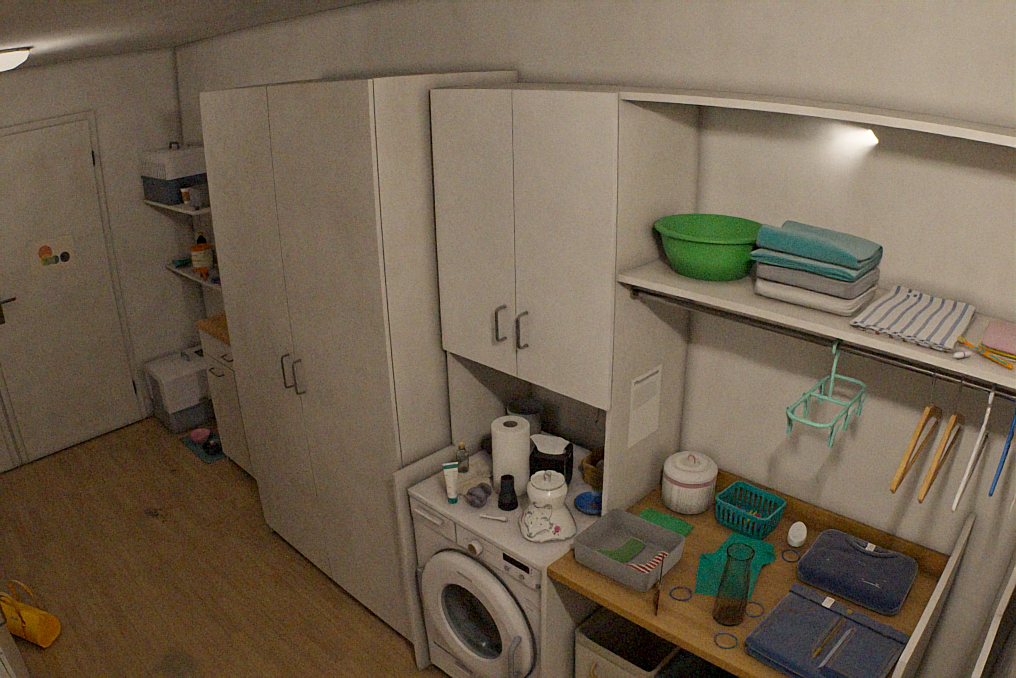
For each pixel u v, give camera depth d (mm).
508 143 1865
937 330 1356
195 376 4408
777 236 1533
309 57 3059
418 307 2234
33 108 3533
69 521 3469
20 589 2921
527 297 1987
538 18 2145
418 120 2039
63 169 3759
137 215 4229
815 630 1551
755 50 1704
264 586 3086
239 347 3004
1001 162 1363
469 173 1999
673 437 2228
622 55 1986
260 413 3047
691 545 1954
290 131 2227
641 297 1883
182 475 3945
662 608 1724
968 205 1450
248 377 3026
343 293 2270
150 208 4282
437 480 2362
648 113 1704
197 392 4445
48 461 4044
